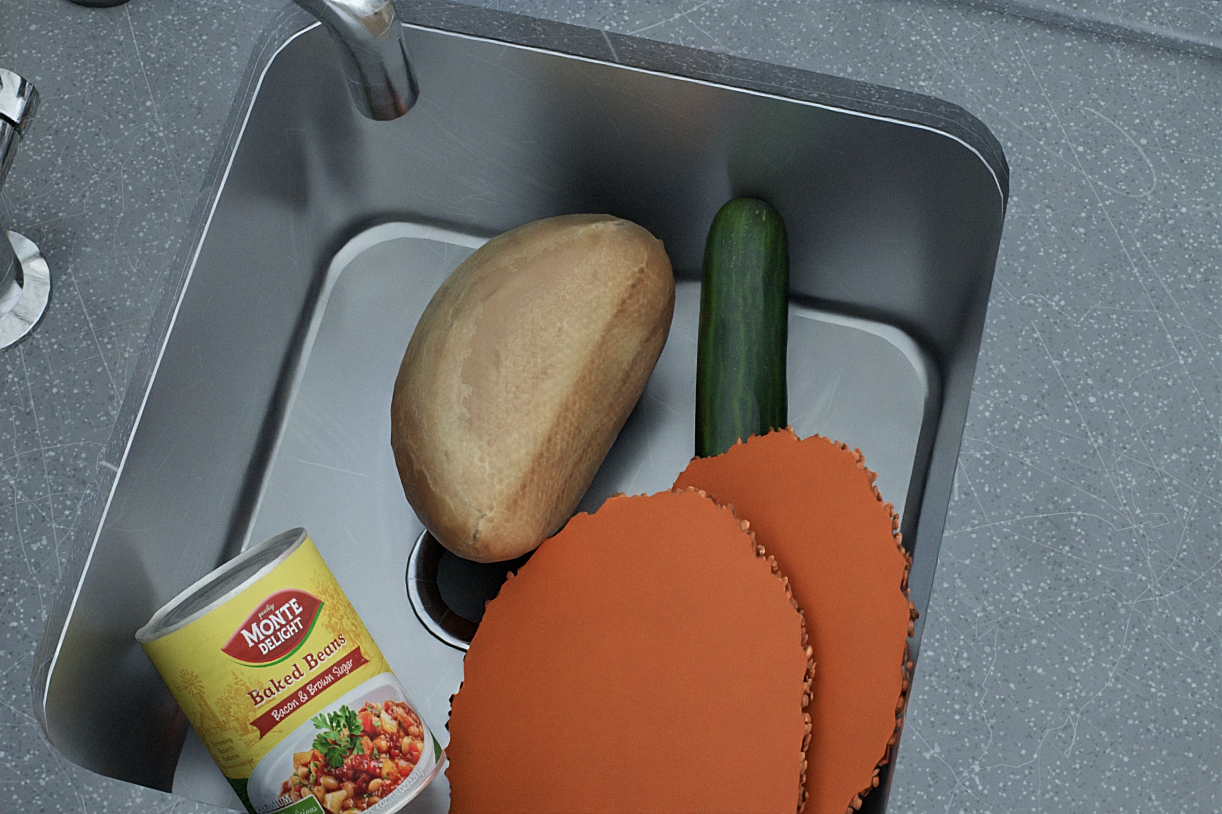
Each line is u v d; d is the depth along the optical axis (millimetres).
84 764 857
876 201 961
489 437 924
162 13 918
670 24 908
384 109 663
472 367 931
